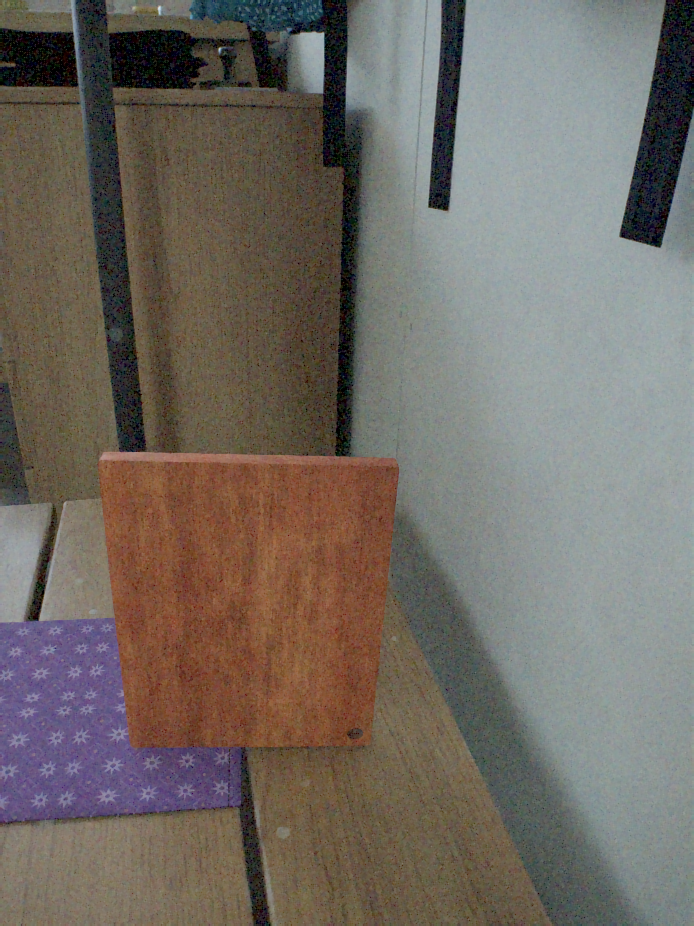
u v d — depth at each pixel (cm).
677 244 34.0
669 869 37.8
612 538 41.3
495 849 40.0
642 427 37.8
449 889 37.8
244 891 37.4
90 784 42.6
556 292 45.3
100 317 86.9
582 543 44.6
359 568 40.0
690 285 33.3
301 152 83.8
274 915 36.3
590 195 40.7
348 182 94.2
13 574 61.3
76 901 36.4
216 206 84.3
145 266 85.5
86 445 93.7
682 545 35.3
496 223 52.8
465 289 59.4
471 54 54.4
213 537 38.4
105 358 89.2
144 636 41.0
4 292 83.0
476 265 56.9
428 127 64.6
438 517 70.1
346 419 105.9
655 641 38.0
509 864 39.2
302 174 85.0
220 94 78.7
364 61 82.6
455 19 55.6
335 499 37.9
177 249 85.5
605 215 39.5
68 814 40.8
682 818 36.5
